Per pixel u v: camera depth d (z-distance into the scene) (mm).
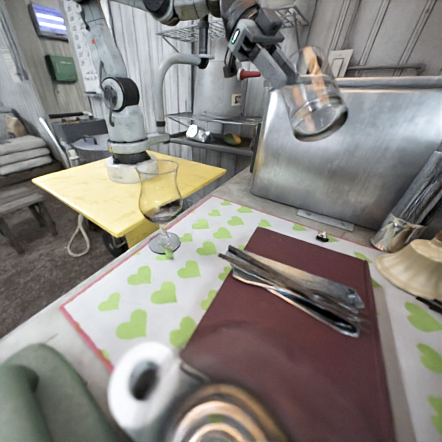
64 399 139
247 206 454
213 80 879
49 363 157
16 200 1494
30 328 225
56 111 2721
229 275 247
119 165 505
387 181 333
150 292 262
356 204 374
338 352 175
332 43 796
